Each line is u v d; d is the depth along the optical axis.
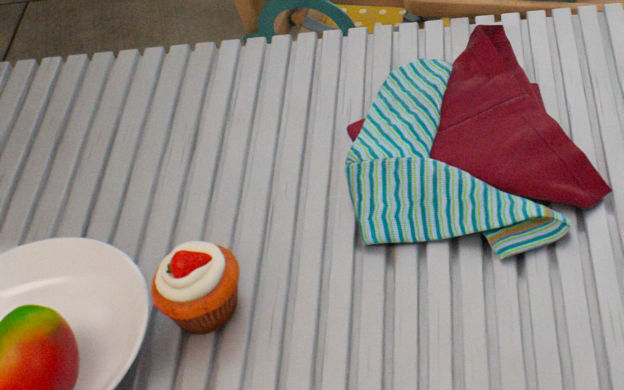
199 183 1.072
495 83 1.124
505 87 1.118
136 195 1.067
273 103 1.151
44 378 0.845
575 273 0.949
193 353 0.922
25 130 1.154
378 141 1.066
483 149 1.050
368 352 0.907
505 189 1.011
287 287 0.968
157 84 1.210
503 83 1.124
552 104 1.113
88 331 0.937
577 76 1.142
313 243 1.000
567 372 0.889
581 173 1.021
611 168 1.039
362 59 1.194
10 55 2.638
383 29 1.231
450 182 1.005
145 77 1.203
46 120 1.163
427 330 0.919
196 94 1.173
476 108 1.096
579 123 1.089
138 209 1.053
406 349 0.905
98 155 1.115
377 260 0.979
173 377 0.910
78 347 0.926
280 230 1.016
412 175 1.013
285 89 1.181
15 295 0.970
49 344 0.855
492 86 1.120
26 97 1.212
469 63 1.149
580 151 1.035
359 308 0.955
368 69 1.198
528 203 0.985
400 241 0.985
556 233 0.974
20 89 1.206
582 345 0.894
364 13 1.735
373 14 1.731
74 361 0.870
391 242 0.984
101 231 1.035
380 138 1.069
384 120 1.096
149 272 0.992
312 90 1.179
